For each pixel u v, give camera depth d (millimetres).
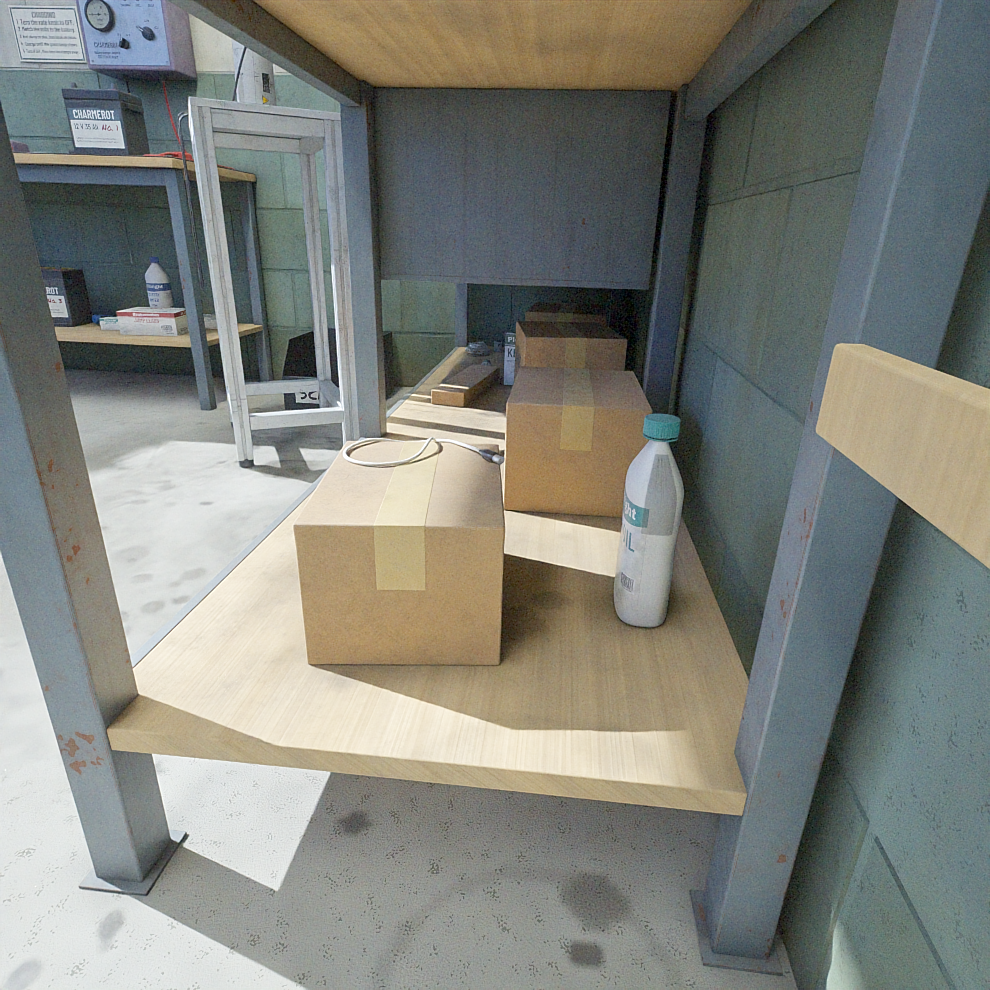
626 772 530
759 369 787
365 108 1139
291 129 1492
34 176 2022
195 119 1410
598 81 1079
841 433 224
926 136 335
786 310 700
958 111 329
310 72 917
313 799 728
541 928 601
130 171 1986
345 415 1783
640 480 678
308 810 715
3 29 2350
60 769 759
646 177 1179
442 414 1565
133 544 1295
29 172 2019
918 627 414
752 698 515
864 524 416
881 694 454
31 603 512
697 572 854
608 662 667
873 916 447
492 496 664
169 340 2184
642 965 573
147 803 627
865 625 483
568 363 1486
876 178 363
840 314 398
